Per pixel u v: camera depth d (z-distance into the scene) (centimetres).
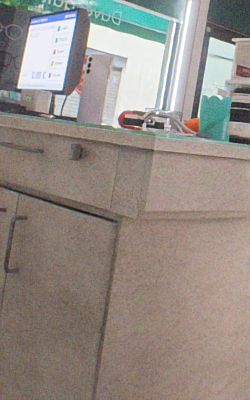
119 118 165.4
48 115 152.7
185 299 121.8
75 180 116.0
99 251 107.6
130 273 109.7
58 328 110.8
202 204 114.0
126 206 105.4
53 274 114.8
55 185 119.8
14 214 127.3
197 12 605.4
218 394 131.5
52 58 205.3
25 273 120.8
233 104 138.0
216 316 130.0
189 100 600.5
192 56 601.8
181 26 592.1
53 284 114.2
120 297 107.9
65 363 107.7
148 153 104.5
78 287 109.3
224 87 632.3
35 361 113.5
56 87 198.4
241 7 659.5
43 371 111.3
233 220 133.6
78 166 116.2
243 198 124.1
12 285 123.0
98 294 105.5
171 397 119.2
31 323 116.5
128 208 104.9
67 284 111.5
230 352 134.5
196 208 112.7
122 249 108.0
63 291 111.9
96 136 112.3
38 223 121.1
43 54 211.5
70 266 112.0
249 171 125.4
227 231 132.0
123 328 108.5
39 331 114.4
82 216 112.5
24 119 129.4
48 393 109.2
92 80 127.4
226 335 133.1
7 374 118.7
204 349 127.1
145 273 112.7
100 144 113.3
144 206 102.5
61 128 120.0
